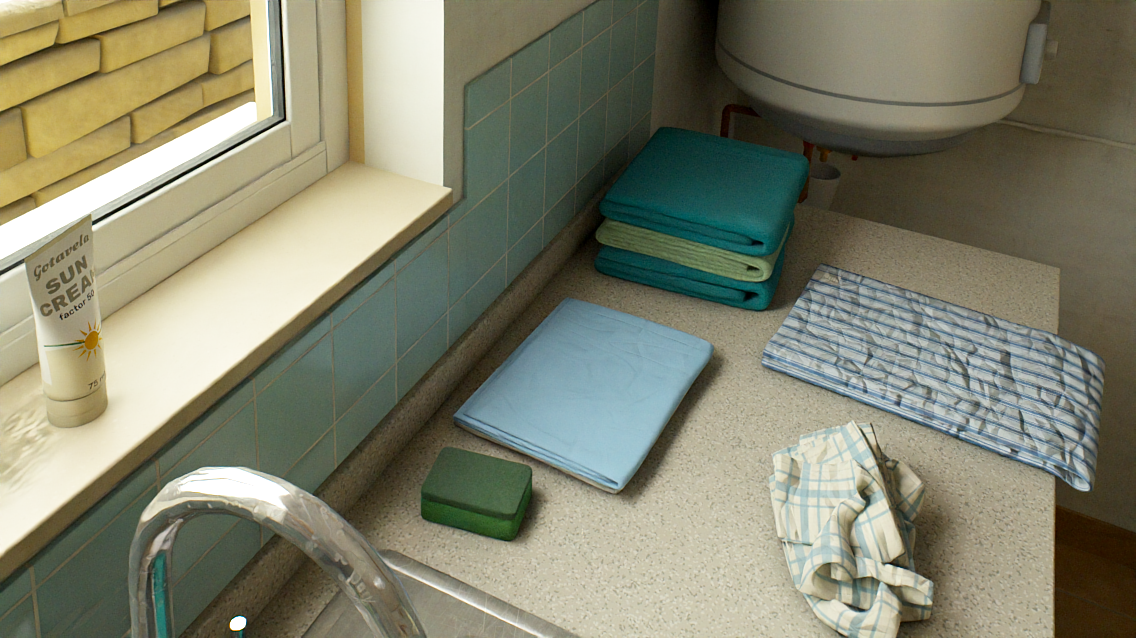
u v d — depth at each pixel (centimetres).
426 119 108.0
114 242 86.0
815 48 157.2
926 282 141.0
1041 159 198.9
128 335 83.7
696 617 90.2
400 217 102.6
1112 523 211.5
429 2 104.0
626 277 138.0
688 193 137.4
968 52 153.7
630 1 150.5
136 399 76.7
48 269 70.7
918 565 96.5
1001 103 160.5
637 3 153.4
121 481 73.7
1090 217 197.8
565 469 105.2
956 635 90.0
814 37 156.9
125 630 75.8
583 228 145.5
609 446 105.2
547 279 136.3
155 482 75.9
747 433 111.7
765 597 92.4
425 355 110.5
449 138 108.9
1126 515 209.9
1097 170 195.0
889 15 151.5
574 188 142.3
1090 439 112.0
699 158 147.3
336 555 52.4
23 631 67.4
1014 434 110.3
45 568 68.0
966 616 91.8
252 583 87.3
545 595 91.7
